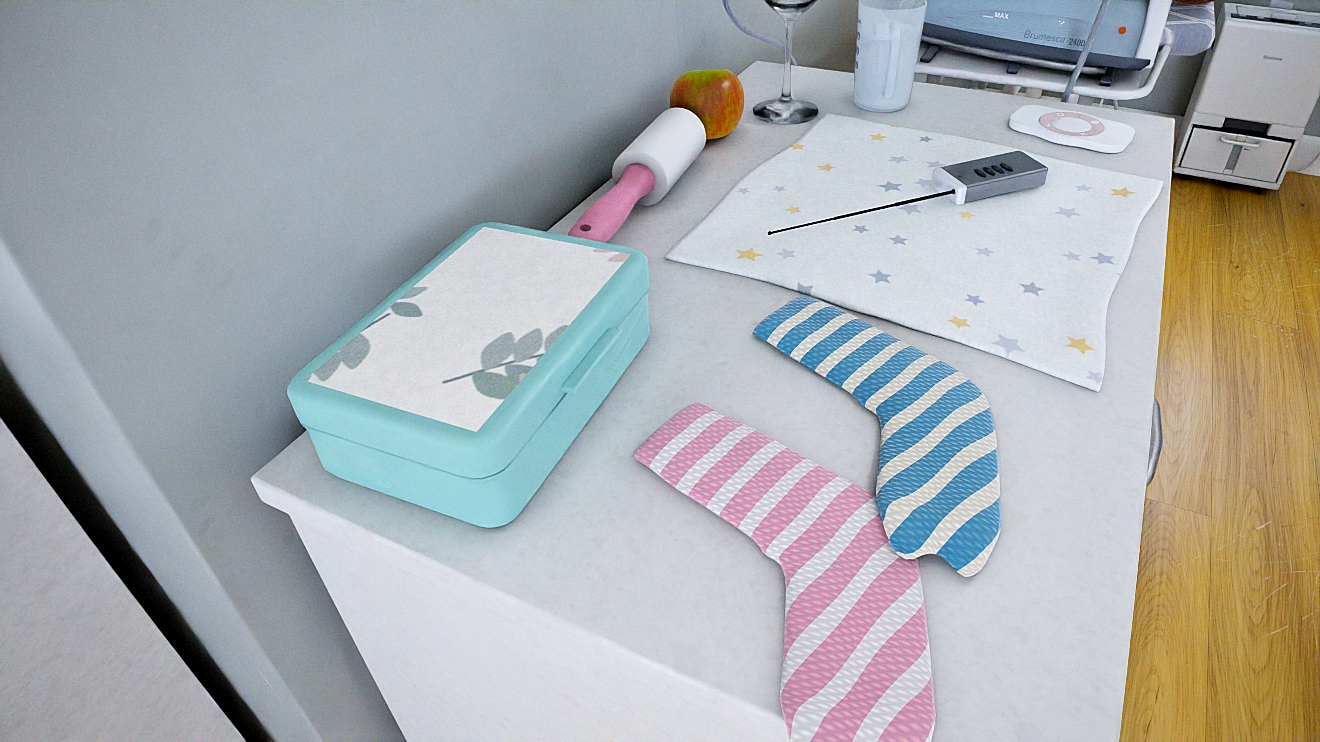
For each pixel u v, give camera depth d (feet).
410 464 1.401
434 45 1.797
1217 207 7.839
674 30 2.756
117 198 1.271
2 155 1.109
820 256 2.086
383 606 1.745
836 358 1.731
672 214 2.310
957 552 1.327
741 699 1.178
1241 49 7.332
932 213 2.236
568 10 2.199
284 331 1.642
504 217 2.197
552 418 1.486
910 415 1.585
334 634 2.022
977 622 1.256
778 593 1.315
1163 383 5.877
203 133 1.372
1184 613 4.401
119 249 1.296
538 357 1.469
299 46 1.493
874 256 2.076
